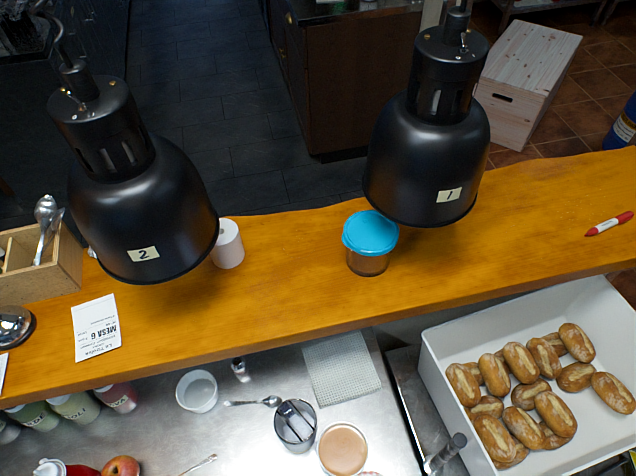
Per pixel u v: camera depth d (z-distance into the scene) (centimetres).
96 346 77.8
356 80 229.6
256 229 93.8
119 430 93.3
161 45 367.0
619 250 87.9
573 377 106.7
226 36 373.3
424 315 110.2
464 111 60.0
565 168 102.5
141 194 55.6
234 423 93.6
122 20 356.8
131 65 349.2
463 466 99.9
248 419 94.0
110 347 77.4
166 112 310.1
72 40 230.4
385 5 203.7
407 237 91.4
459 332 105.7
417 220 69.9
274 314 81.2
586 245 88.9
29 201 253.1
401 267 86.8
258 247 90.8
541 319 118.3
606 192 97.6
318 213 96.1
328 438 86.1
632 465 98.4
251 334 78.9
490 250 88.8
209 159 278.7
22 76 197.4
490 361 105.9
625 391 100.1
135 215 56.0
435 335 102.1
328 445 85.3
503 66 261.0
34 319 80.8
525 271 85.5
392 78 233.7
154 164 57.6
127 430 93.3
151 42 370.5
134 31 382.9
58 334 79.9
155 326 80.4
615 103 302.6
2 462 90.1
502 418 102.4
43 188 248.1
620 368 107.5
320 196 256.4
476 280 84.5
